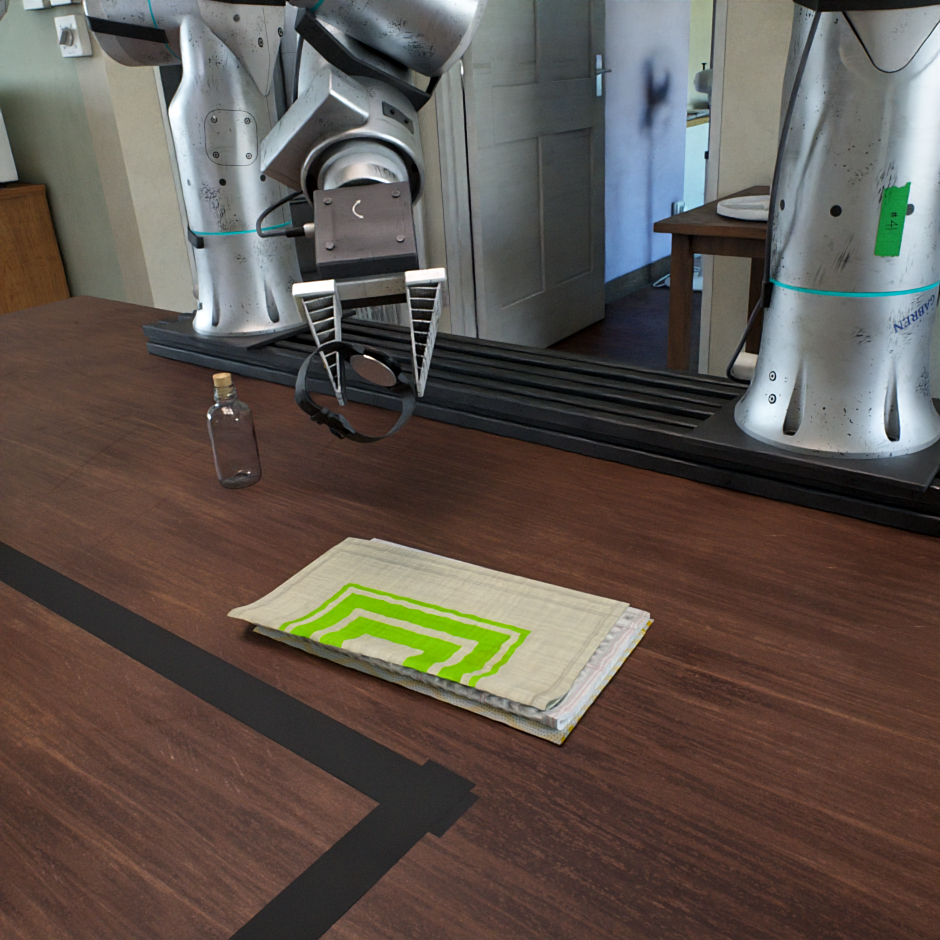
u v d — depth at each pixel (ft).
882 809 1.395
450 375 3.044
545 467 2.634
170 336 3.824
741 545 2.157
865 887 1.269
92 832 1.446
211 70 3.235
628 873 1.314
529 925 1.244
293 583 2.056
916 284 2.100
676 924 1.232
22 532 2.444
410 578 2.043
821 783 1.451
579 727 1.605
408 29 2.241
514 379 2.994
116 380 3.654
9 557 2.315
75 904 1.320
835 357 2.177
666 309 13.494
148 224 7.463
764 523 2.250
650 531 2.246
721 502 2.367
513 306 11.135
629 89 13.297
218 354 3.697
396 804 1.461
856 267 2.080
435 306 2.070
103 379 3.677
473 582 2.011
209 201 3.438
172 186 7.569
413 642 1.812
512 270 11.038
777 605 1.918
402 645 1.799
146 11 3.215
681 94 14.666
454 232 10.125
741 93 7.685
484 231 10.327
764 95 7.580
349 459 2.772
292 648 1.877
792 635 1.818
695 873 1.307
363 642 1.788
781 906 1.249
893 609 1.880
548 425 2.764
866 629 1.822
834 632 1.819
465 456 2.742
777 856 1.326
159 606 2.058
